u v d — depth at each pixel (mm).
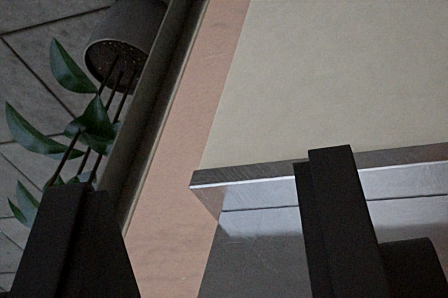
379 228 697
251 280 729
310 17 882
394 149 685
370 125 729
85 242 83
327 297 69
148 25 1636
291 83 823
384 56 780
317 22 869
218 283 746
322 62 821
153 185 1058
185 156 1065
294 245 731
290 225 749
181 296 904
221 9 1261
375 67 776
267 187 748
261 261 738
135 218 1032
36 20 1873
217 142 819
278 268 723
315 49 840
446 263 642
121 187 1167
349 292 67
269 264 731
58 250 80
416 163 663
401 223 689
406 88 737
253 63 877
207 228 956
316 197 81
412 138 694
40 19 1867
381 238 689
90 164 2364
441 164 653
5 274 3272
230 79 879
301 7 902
